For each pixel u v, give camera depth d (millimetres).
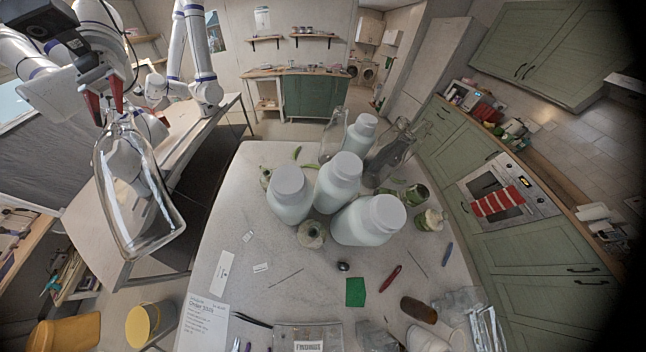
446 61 788
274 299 209
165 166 554
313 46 1403
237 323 161
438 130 1102
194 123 826
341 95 1494
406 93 1545
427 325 113
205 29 450
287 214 213
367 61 2919
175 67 498
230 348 118
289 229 339
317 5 992
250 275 247
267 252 292
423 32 948
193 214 797
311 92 1501
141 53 992
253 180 456
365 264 257
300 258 282
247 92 1553
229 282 228
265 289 225
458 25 522
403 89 1593
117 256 210
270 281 240
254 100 2141
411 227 305
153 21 867
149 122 386
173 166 539
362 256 273
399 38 1748
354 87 3430
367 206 184
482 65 536
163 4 748
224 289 214
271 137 1764
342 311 183
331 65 1501
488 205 463
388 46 2357
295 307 197
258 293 217
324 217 361
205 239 300
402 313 152
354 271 248
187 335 116
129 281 199
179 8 340
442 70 867
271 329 159
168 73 489
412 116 1472
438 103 1057
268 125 1973
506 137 393
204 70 572
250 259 276
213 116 864
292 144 588
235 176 467
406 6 1408
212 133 1525
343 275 245
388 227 138
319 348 120
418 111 1358
